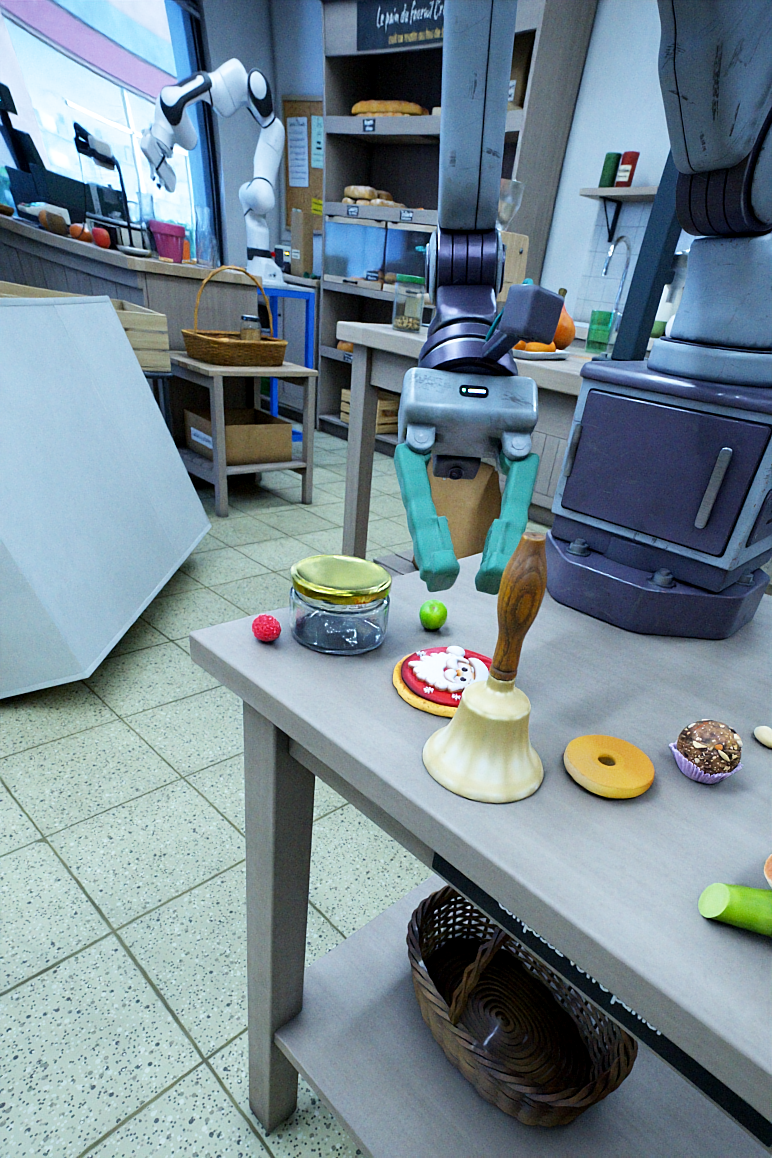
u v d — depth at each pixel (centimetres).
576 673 57.0
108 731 164.8
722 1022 30.5
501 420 42.3
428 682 50.0
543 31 309.0
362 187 401.3
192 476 338.1
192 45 435.3
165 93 322.7
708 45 46.4
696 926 35.0
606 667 58.6
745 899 34.1
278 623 54.7
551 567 71.6
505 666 39.6
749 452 56.7
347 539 199.9
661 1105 79.6
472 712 40.7
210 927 120.8
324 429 481.8
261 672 51.2
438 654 53.8
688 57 47.4
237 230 477.8
